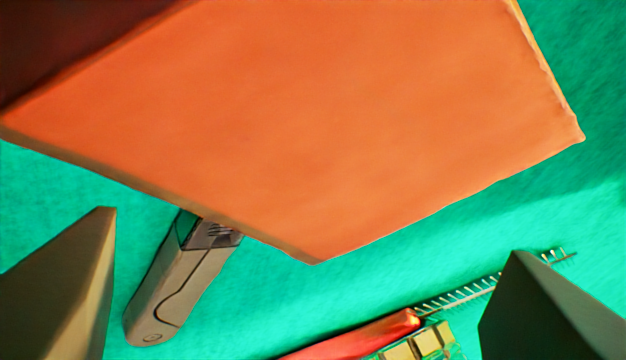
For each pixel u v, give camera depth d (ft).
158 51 0.256
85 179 0.646
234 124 0.312
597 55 0.706
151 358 1.099
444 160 0.395
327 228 0.429
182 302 0.850
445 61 0.315
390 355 1.159
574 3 0.622
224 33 0.258
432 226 0.958
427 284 1.156
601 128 0.848
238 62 0.277
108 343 0.999
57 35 0.256
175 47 0.256
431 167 0.399
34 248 0.725
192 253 0.747
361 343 1.229
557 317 0.202
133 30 0.245
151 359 1.103
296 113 0.319
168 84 0.275
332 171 0.372
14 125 0.268
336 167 0.370
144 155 0.313
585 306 0.205
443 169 0.404
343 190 0.393
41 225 0.691
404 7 0.276
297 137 0.335
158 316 0.866
